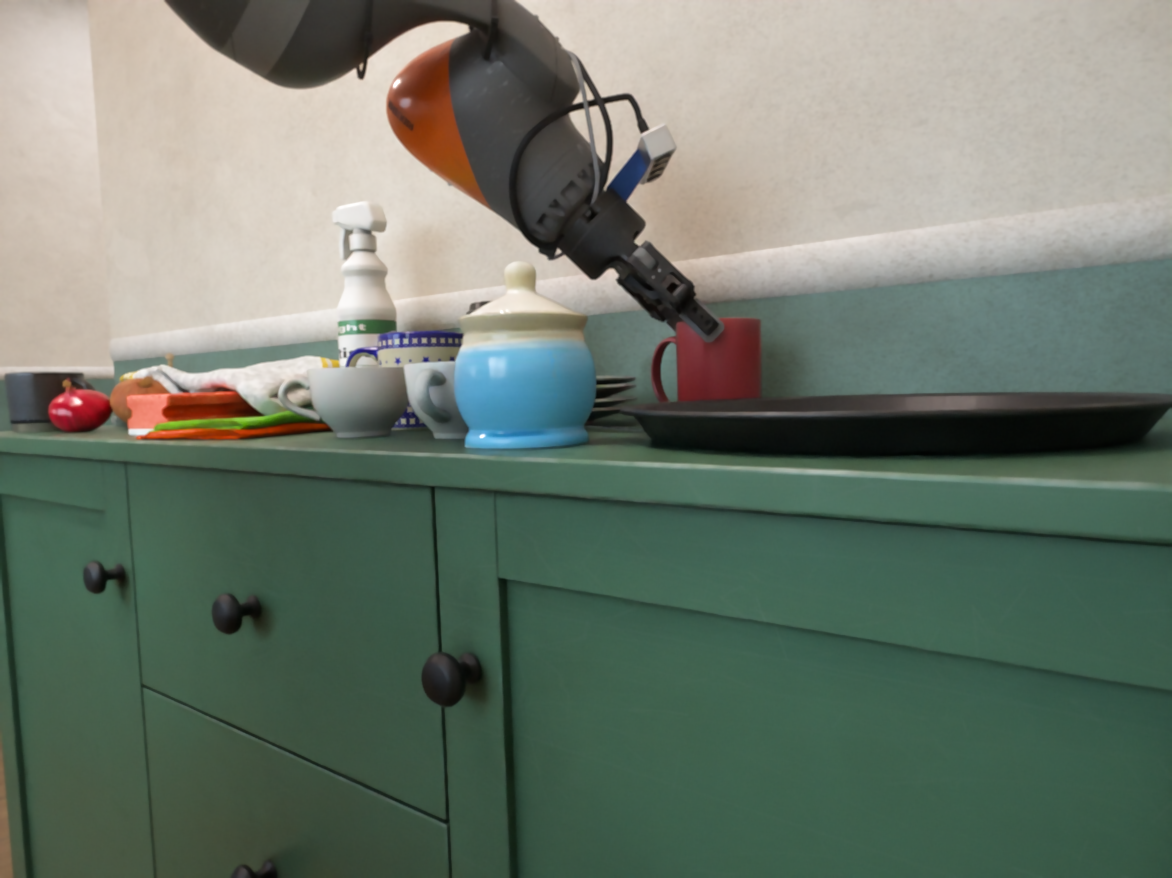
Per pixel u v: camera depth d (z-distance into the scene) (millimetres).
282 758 648
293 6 547
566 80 658
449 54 651
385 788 567
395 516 538
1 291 2917
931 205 702
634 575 421
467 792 514
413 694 540
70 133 3094
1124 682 291
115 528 811
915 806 348
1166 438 438
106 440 782
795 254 776
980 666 328
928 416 362
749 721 395
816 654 371
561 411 505
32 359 3000
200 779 738
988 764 329
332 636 593
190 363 1523
